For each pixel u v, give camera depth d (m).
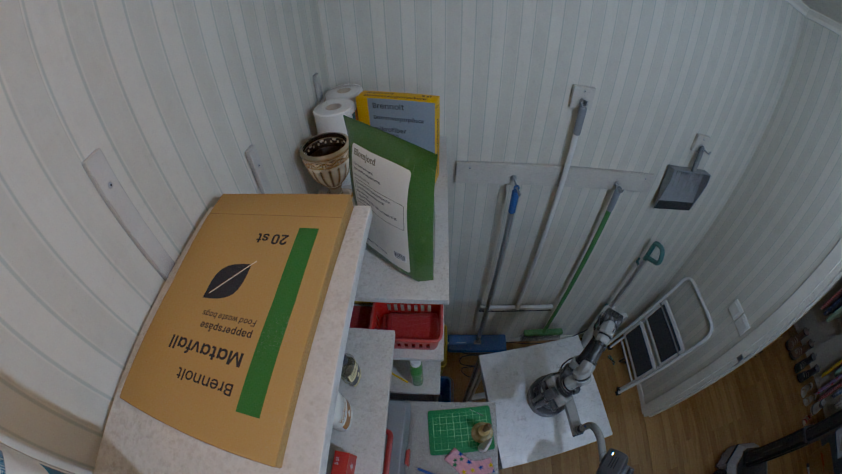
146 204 0.294
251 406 0.211
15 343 0.102
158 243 0.305
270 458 0.183
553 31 0.781
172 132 0.329
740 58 0.669
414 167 0.468
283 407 0.213
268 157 0.608
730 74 0.727
